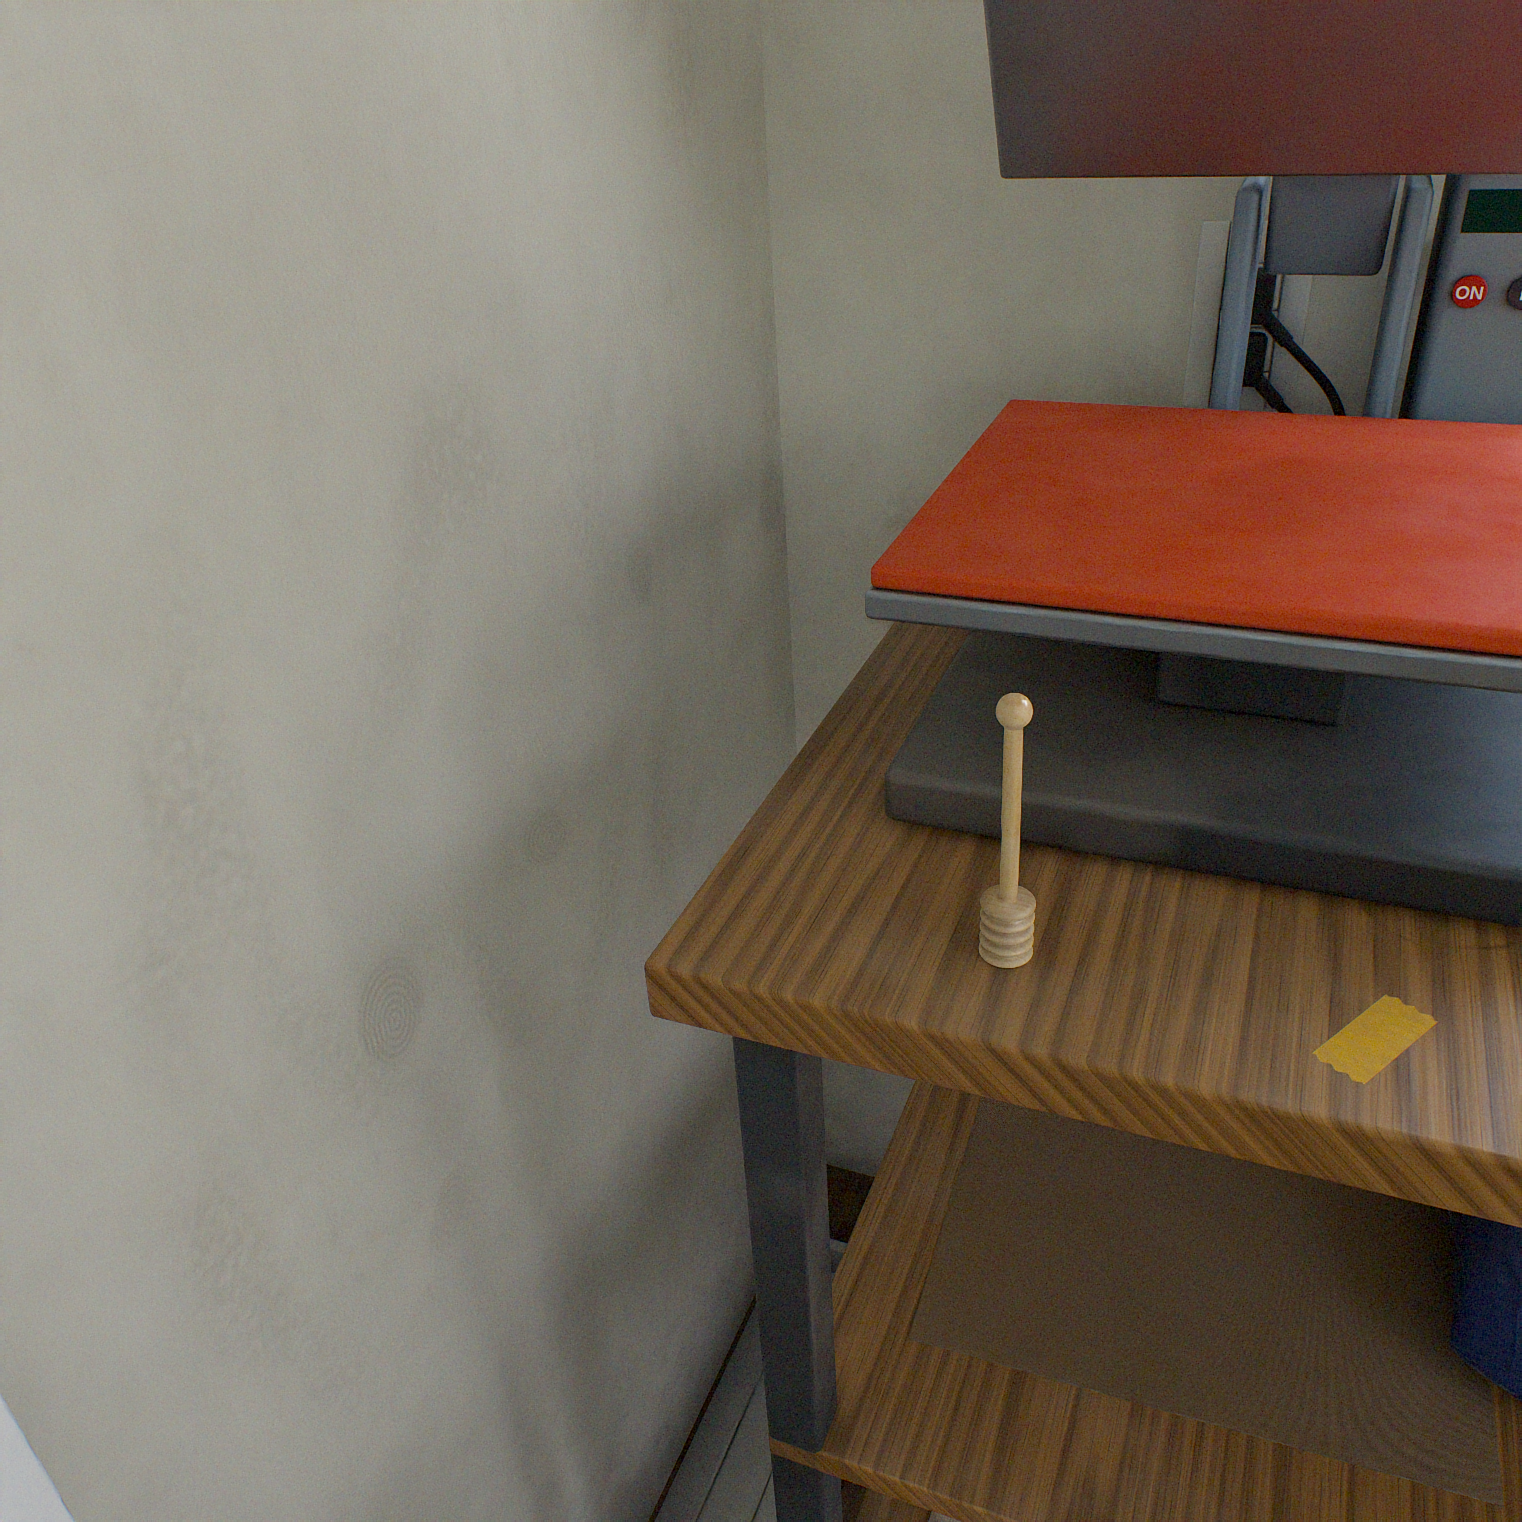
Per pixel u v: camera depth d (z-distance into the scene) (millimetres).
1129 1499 649
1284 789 522
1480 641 444
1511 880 470
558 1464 904
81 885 457
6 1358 458
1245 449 614
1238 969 476
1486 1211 406
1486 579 475
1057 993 470
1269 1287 746
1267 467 591
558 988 799
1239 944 488
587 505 744
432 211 579
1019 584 498
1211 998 463
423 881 649
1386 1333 717
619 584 794
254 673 520
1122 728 571
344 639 567
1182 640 482
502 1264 785
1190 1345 718
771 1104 555
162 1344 528
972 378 922
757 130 879
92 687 449
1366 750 544
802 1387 654
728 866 550
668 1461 1113
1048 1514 644
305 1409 624
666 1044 971
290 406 516
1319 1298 738
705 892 535
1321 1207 792
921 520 559
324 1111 603
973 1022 459
